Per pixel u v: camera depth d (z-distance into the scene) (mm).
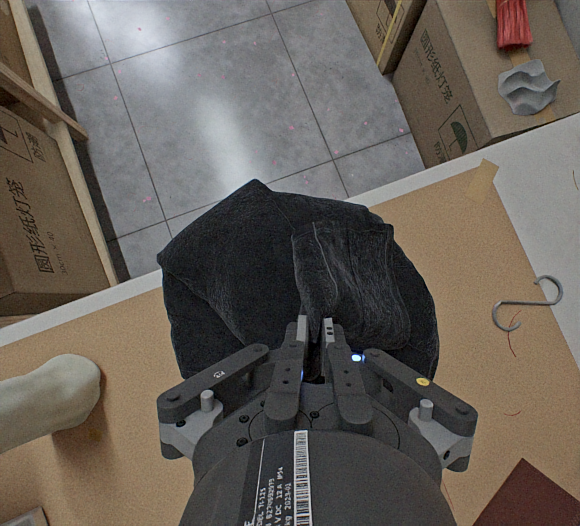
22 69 930
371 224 250
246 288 246
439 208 296
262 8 1148
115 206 1042
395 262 273
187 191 1059
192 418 124
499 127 768
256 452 74
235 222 248
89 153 1058
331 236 231
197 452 103
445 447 115
